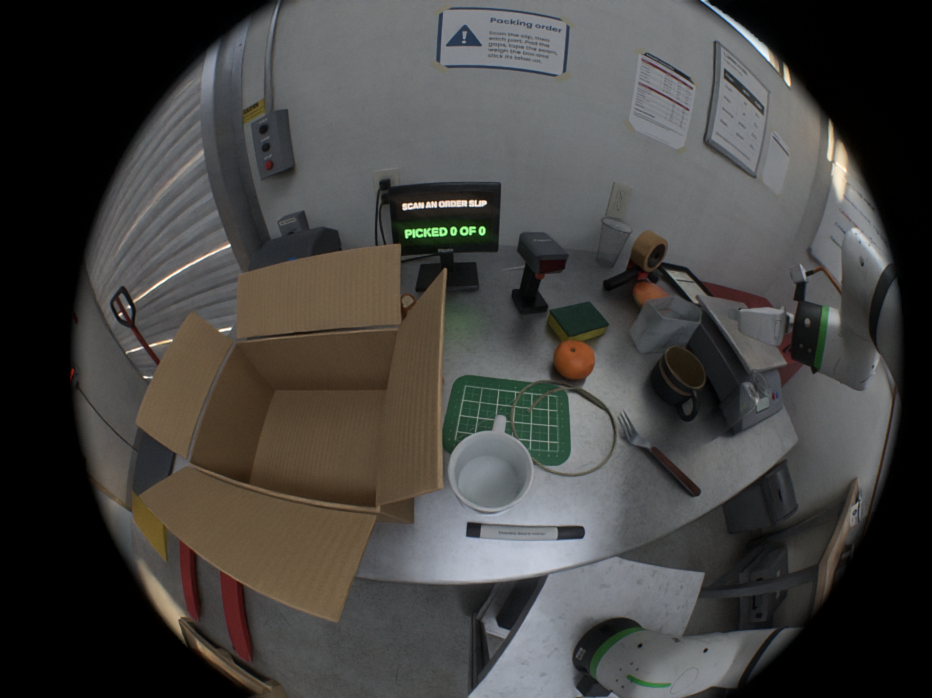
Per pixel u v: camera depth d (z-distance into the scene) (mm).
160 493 70
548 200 616
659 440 343
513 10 178
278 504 144
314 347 294
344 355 312
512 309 520
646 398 394
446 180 555
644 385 412
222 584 410
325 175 477
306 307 276
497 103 403
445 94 375
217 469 189
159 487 75
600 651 197
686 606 256
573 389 402
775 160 313
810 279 516
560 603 321
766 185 424
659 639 147
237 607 361
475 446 270
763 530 665
